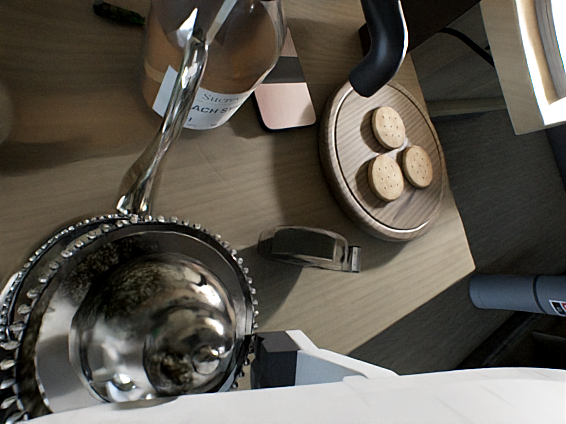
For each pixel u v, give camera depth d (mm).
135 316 61
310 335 315
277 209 320
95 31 259
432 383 53
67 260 74
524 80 485
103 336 61
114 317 61
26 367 68
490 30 505
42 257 146
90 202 237
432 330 1706
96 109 249
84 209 234
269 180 321
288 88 343
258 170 316
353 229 368
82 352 63
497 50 502
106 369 60
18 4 239
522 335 1935
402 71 471
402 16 110
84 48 253
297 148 346
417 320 1659
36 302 70
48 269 146
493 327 2010
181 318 53
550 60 511
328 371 77
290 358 84
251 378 96
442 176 447
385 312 372
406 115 427
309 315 318
